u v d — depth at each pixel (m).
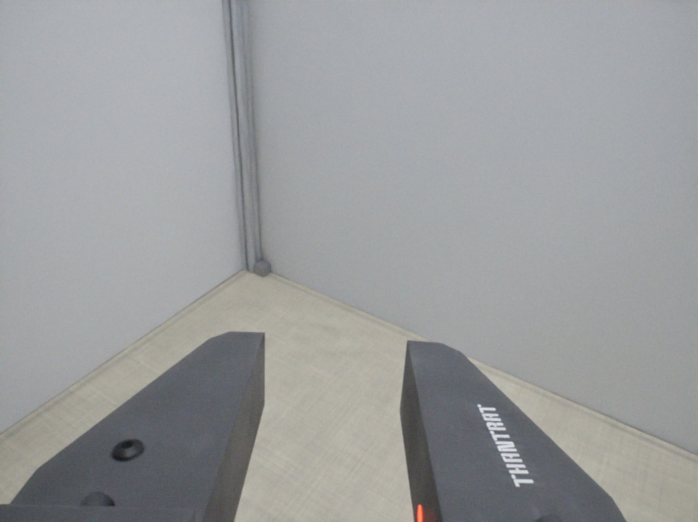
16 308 0.491
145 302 0.630
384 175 0.591
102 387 0.577
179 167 0.604
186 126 0.593
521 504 0.098
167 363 0.612
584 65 0.437
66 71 0.457
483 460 0.108
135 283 0.606
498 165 0.515
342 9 0.527
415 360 0.143
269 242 0.746
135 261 0.595
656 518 0.483
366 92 0.556
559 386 0.595
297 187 0.670
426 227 0.593
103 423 0.112
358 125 0.579
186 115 0.587
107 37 0.478
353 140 0.592
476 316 0.612
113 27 0.480
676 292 0.481
